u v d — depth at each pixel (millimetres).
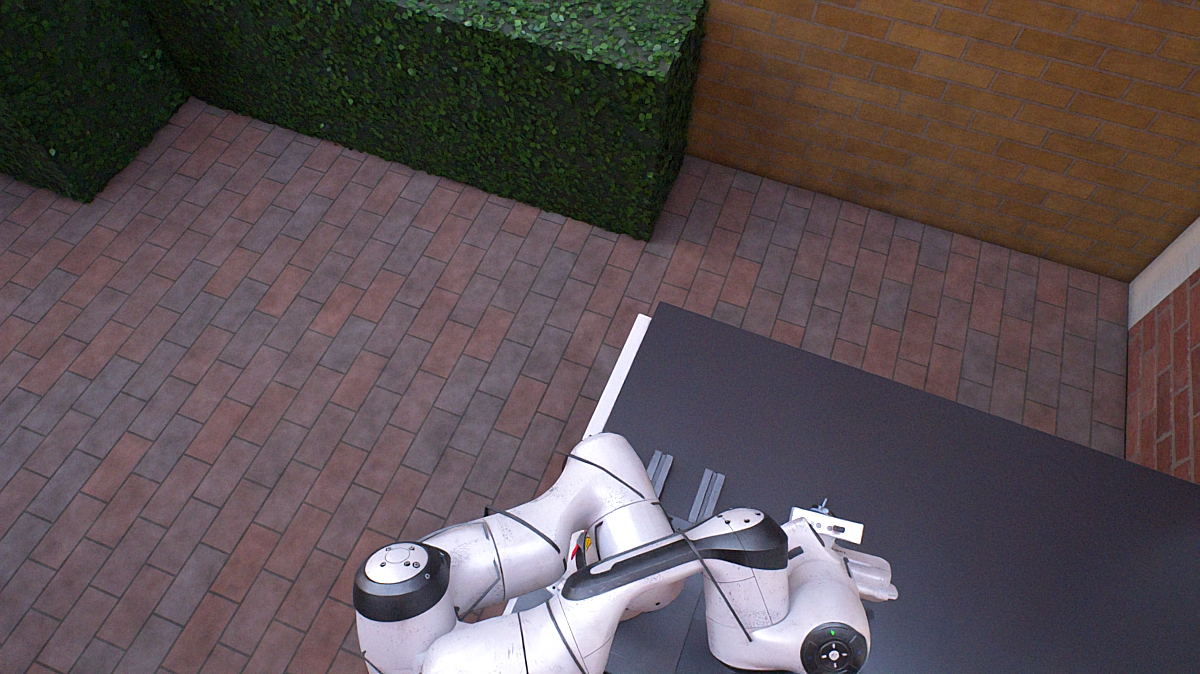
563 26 2240
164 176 2836
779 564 864
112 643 2007
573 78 2242
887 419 1611
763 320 2575
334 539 2160
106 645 2004
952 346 2540
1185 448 2073
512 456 2302
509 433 2340
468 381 2428
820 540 968
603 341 2517
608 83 2219
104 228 2705
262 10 2498
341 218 2755
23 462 2255
